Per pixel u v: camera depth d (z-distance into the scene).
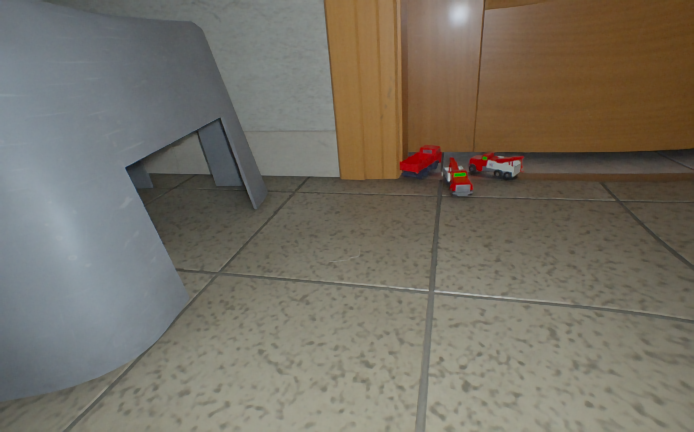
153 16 0.540
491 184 0.505
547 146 0.567
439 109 0.580
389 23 0.461
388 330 0.277
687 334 0.261
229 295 0.329
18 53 0.226
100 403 0.241
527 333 0.264
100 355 0.257
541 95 0.538
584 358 0.243
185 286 0.346
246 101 0.564
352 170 0.553
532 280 0.316
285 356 0.262
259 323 0.294
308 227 0.432
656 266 0.323
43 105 0.230
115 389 0.249
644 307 0.281
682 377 0.233
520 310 0.285
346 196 0.505
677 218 0.392
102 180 0.256
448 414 0.214
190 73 0.382
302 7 0.487
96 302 0.251
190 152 0.618
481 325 0.274
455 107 0.573
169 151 0.627
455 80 0.556
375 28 0.464
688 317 0.273
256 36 0.518
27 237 0.228
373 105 0.507
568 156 0.581
